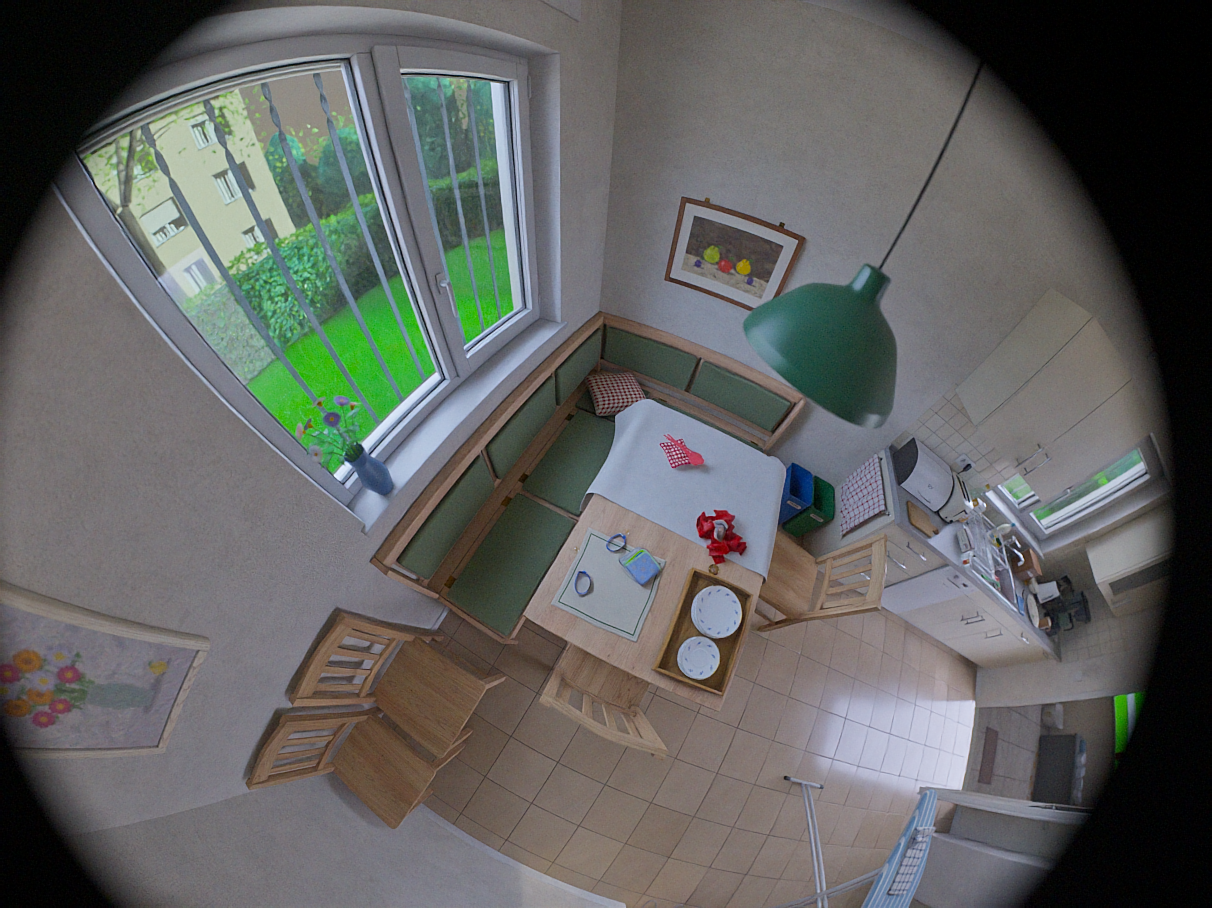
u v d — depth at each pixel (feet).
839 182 1.682
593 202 3.259
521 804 3.819
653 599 3.340
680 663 2.845
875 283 0.796
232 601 1.495
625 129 2.384
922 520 3.174
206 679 1.268
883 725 3.869
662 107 1.925
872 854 2.222
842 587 3.521
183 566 1.069
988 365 1.697
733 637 3.067
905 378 3.000
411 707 3.439
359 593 3.024
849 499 4.629
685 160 2.492
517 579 4.376
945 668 4.144
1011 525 2.418
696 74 1.356
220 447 1.168
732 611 3.082
